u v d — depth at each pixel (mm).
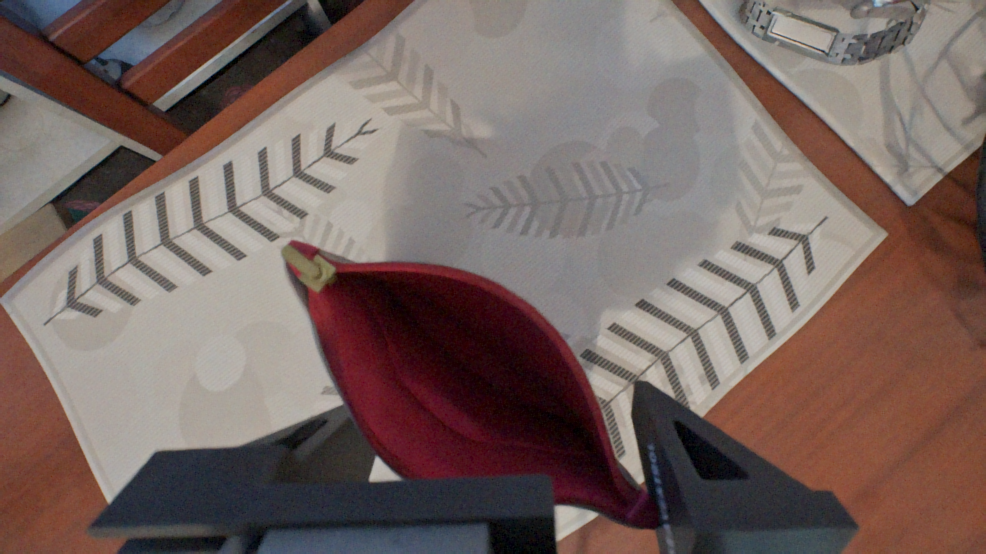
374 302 157
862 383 201
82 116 513
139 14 302
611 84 218
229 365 205
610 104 217
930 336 203
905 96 214
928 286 206
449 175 214
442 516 63
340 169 214
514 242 210
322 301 111
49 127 566
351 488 69
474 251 209
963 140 211
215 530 68
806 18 214
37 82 288
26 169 560
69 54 293
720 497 84
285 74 223
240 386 204
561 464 130
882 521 194
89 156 561
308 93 218
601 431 106
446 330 200
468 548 61
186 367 205
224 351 206
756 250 206
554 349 122
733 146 212
